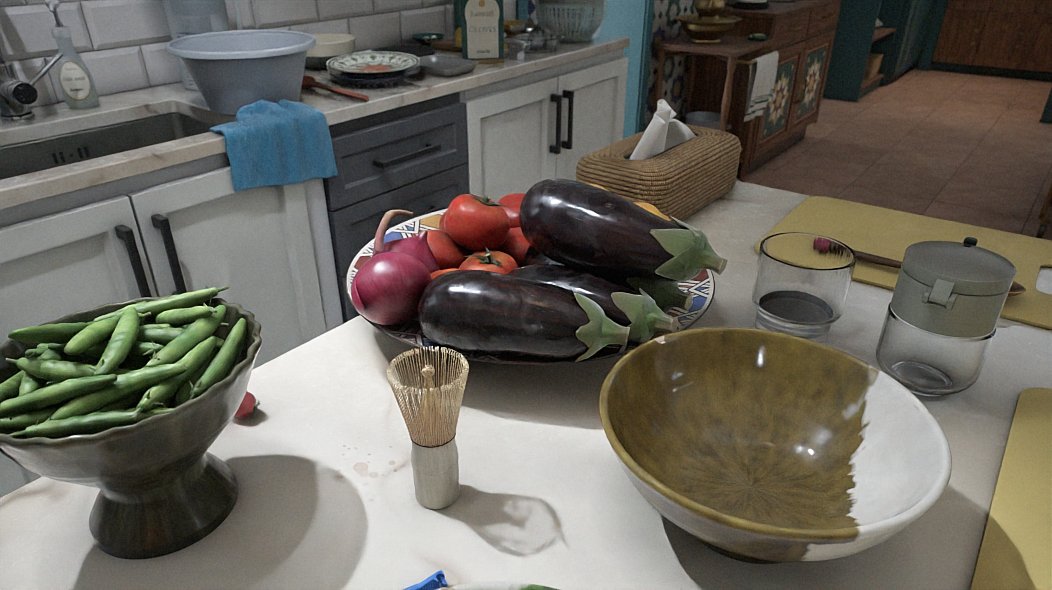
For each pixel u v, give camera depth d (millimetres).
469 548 473
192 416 409
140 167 1224
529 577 453
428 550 472
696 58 3838
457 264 727
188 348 442
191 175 1318
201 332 454
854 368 511
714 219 972
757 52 3525
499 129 1962
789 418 531
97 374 411
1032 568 455
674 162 928
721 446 528
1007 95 5664
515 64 1939
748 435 534
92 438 378
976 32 6202
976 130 4805
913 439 458
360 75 1695
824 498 480
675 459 510
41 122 1411
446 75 1798
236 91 1421
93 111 1488
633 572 456
